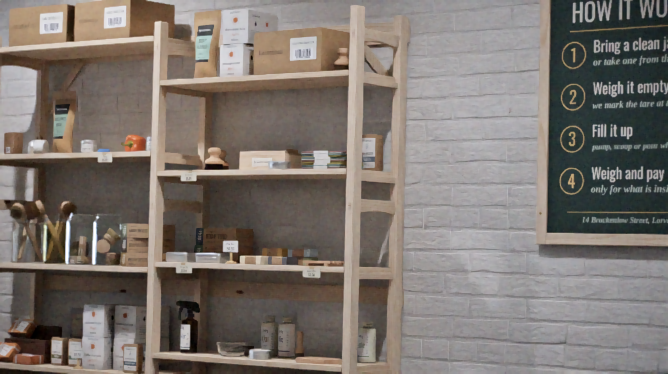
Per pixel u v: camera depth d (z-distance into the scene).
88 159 6.266
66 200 6.611
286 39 5.645
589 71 5.274
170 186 6.299
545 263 5.354
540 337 5.351
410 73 5.688
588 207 5.254
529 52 5.422
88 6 6.201
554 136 5.336
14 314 6.757
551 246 5.344
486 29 5.521
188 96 6.265
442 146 5.601
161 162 5.945
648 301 5.141
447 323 5.557
